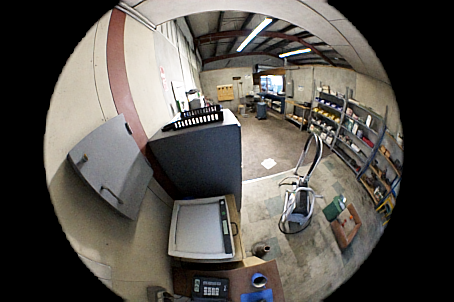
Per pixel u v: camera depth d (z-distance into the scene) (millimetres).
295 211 875
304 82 2514
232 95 4919
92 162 128
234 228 591
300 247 642
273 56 6318
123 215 212
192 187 854
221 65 6968
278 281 180
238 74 4295
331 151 1867
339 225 494
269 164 1995
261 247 655
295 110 3617
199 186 853
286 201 1232
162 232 448
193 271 312
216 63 6820
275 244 809
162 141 565
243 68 4109
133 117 426
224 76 4312
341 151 1587
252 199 1447
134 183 315
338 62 2166
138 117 473
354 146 1045
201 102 1826
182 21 1032
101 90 166
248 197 1489
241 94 4949
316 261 346
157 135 607
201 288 186
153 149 587
